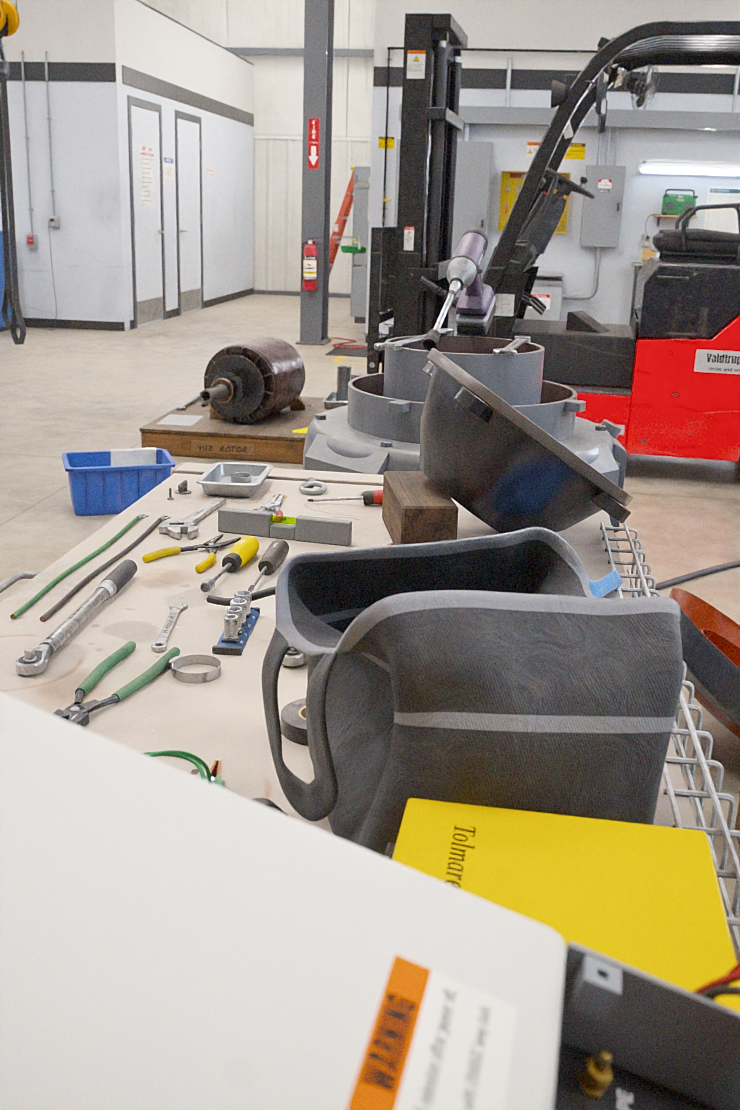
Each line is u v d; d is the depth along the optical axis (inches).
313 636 37.09
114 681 48.79
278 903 16.50
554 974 17.11
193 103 522.08
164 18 473.73
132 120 444.28
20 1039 12.84
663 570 166.83
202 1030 13.83
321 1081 13.70
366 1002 15.21
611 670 32.54
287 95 638.04
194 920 15.59
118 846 16.50
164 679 49.17
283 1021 14.40
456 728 31.82
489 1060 14.94
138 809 17.46
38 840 16.05
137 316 467.24
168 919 15.44
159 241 488.70
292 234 656.92
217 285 589.00
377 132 417.46
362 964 15.88
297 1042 14.15
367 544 70.05
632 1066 18.66
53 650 50.99
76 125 431.80
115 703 46.65
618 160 408.85
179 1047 13.48
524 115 403.12
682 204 403.21
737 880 38.43
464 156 406.13
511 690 31.85
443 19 212.37
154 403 292.15
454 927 17.32
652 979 18.11
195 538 70.12
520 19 399.05
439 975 16.18
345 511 77.54
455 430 65.46
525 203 211.93
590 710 32.11
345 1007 14.99
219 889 16.36
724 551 177.51
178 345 414.14
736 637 119.48
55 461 223.61
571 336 223.98
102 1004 13.70
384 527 73.93
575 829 30.85
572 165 411.56
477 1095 14.30
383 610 32.33
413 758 32.54
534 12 397.73
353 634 33.21
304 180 411.23
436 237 226.85
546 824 31.06
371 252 220.89
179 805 17.90
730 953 25.78
